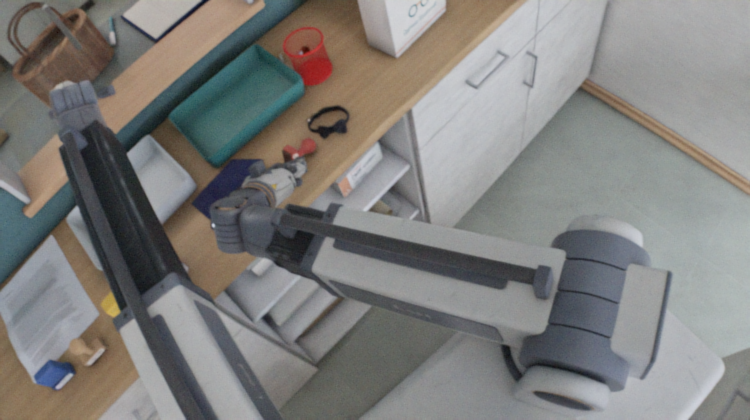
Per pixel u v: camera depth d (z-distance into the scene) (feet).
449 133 4.124
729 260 5.223
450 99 3.771
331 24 3.797
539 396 1.371
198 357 1.406
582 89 6.679
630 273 1.321
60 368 2.654
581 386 1.235
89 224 1.698
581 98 6.612
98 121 1.938
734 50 4.418
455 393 1.801
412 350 5.444
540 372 1.311
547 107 5.796
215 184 3.249
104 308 2.740
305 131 3.334
